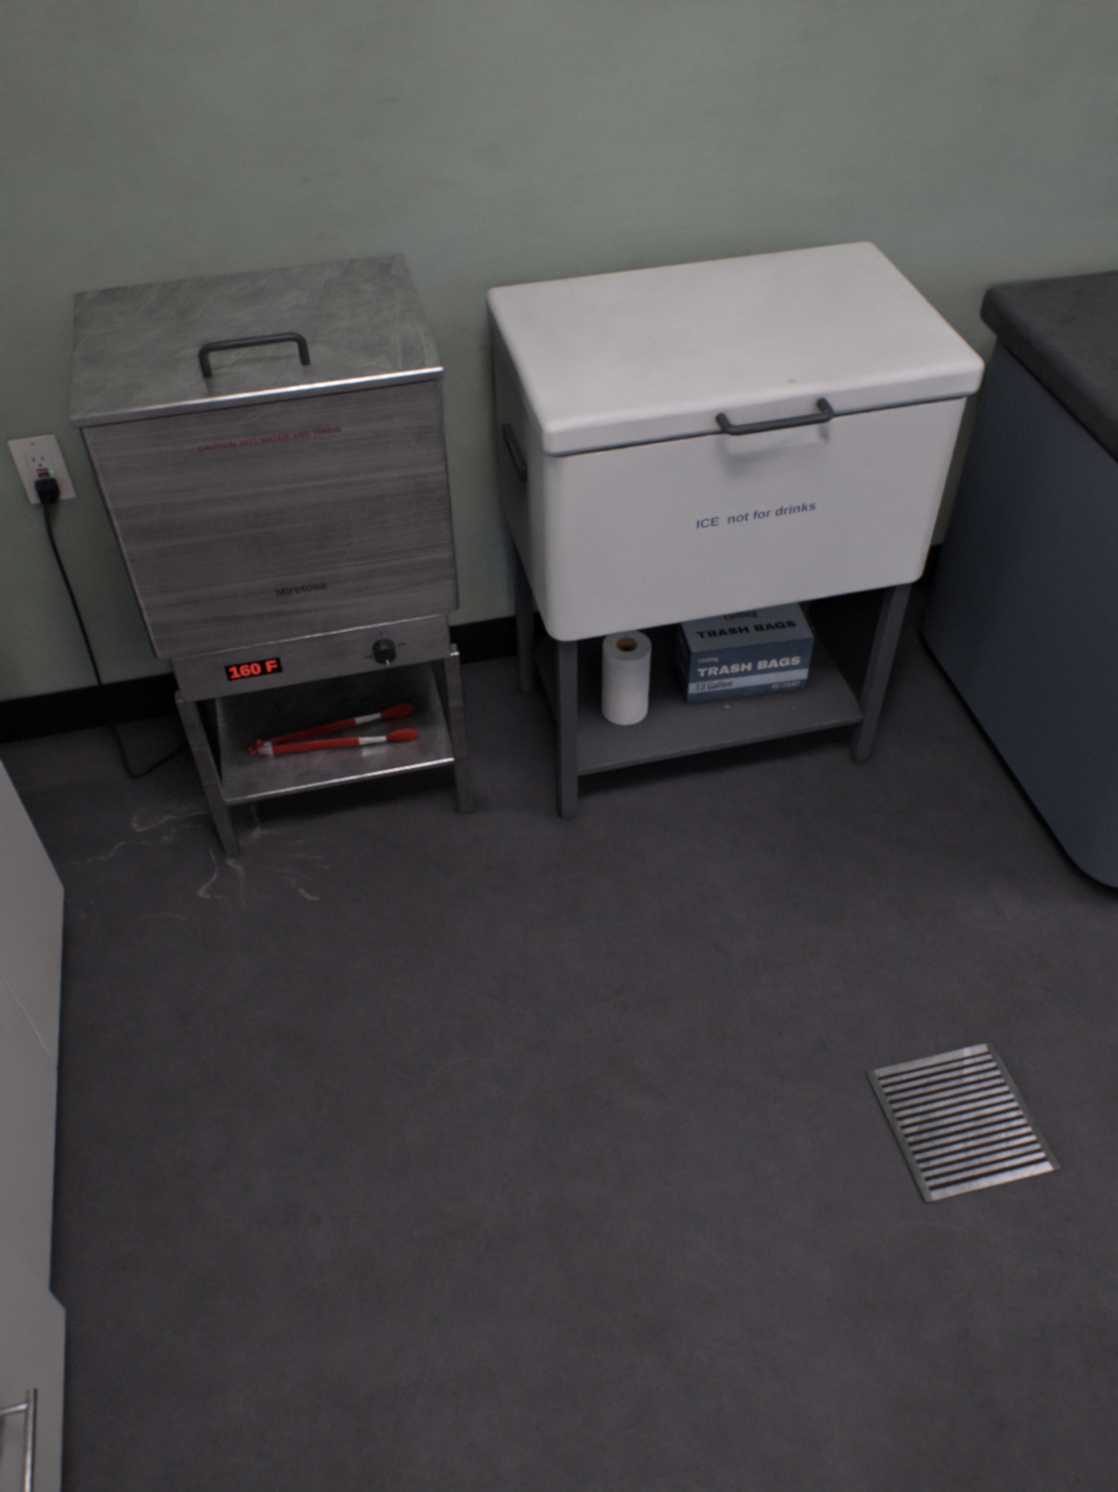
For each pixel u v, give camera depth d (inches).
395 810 85.74
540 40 65.91
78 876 82.09
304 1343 61.87
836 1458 58.12
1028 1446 58.39
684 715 85.40
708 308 69.70
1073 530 73.35
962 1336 61.77
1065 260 83.31
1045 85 74.35
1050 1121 69.55
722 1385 60.34
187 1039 73.66
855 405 65.33
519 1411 59.64
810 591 74.43
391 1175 67.78
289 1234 65.62
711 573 71.51
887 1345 61.52
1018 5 70.63
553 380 64.59
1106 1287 63.33
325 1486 57.55
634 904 80.07
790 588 73.86
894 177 76.19
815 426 65.92
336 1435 59.01
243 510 63.94
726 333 67.75
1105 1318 62.29
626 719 84.42
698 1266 64.26
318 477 63.62
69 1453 58.60
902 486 70.33
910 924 78.78
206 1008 75.10
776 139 72.74
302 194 68.54
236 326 63.80
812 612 99.60
